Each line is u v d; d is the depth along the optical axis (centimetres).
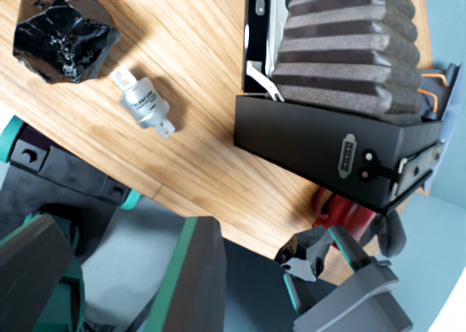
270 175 29.2
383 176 11.5
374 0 11.7
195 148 22.4
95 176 81.7
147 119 16.3
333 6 14.2
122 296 125.5
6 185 65.0
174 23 17.5
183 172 22.4
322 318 18.3
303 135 16.3
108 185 83.6
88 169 79.5
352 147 13.0
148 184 20.8
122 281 122.7
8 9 10.7
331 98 15.4
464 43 29.1
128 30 15.8
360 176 12.8
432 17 30.0
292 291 24.2
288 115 17.2
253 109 20.6
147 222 121.2
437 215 72.1
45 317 35.2
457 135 46.2
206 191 24.6
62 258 6.8
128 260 121.1
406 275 68.7
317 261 22.6
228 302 107.0
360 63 13.4
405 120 14.6
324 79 15.6
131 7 15.3
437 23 30.2
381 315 14.6
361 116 13.7
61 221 69.7
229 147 24.5
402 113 14.7
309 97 17.0
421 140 13.0
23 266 5.1
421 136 12.7
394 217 45.2
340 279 61.3
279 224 33.7
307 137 16.0
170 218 128.6
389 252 50.5
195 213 24.7
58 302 40.5
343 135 13.5
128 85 15.8
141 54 17.0
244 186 27.4
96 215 88.0
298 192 33.7
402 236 46.8
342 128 13.5
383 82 12.5
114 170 18.7
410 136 11.2
